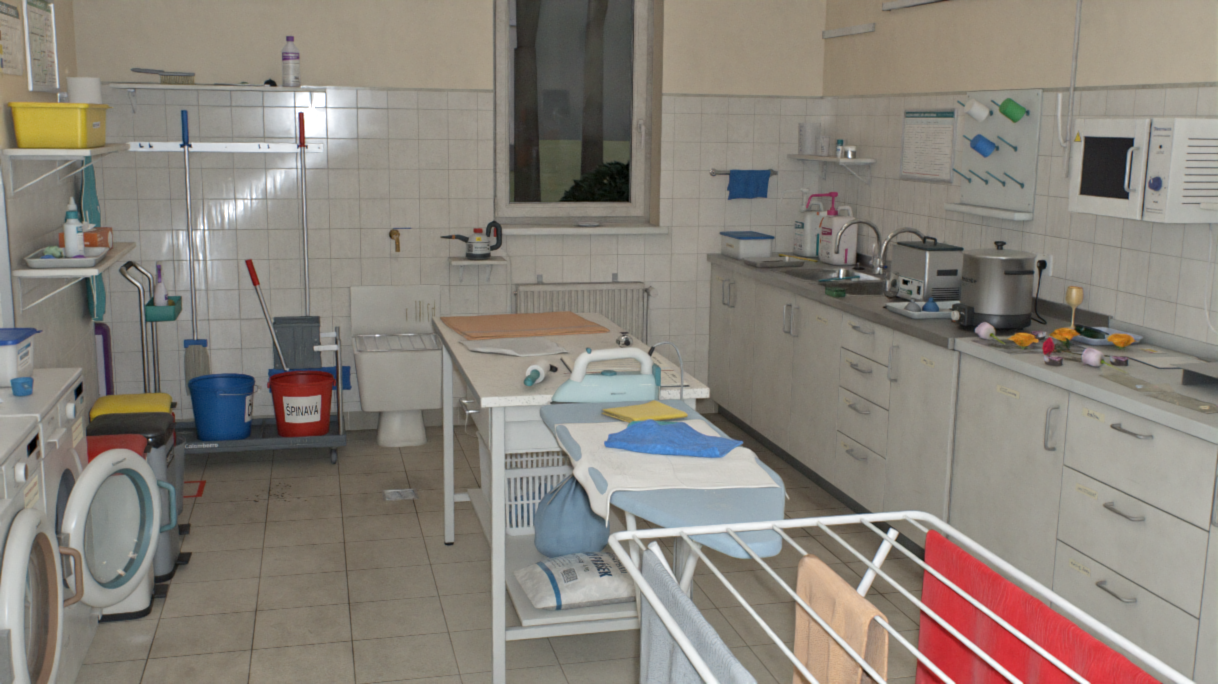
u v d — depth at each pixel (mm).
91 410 4333
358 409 6206
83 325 4635
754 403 5938
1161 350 3871
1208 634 2956
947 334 4108
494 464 3230
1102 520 3345
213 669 3513
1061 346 3909
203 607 3953
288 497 5104
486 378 3398
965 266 4223
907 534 4423
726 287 6291
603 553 3638
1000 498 3845
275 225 5939
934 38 5327
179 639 3710
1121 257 4137
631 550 2746
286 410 5541
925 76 5415
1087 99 4292
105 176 5708
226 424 5472
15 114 3533
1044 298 4582
